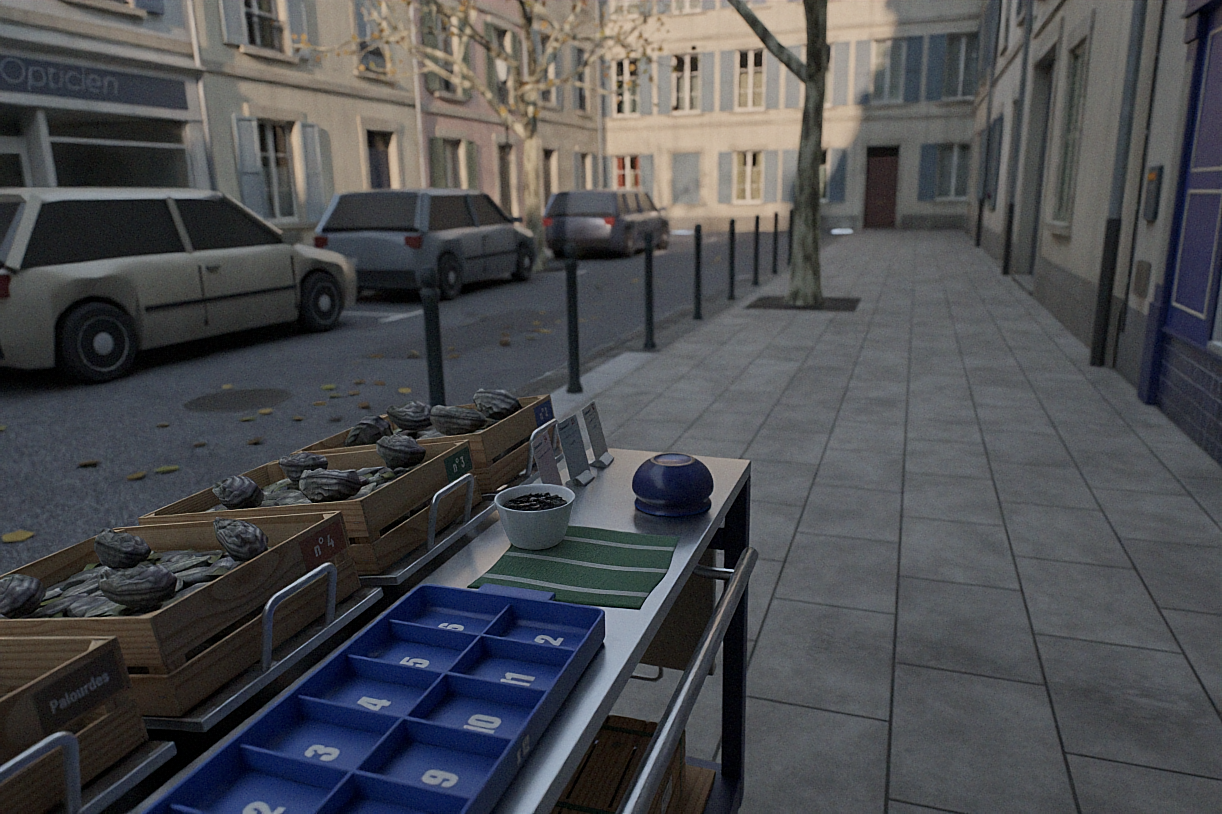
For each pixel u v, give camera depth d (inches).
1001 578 116.80
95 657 27.66
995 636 101.75
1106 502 144.04
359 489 44.64
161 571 33.60
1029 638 101.15
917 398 218.04
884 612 108.04
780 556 125.21
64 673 26.67
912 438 183.16
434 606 38.34
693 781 63.15
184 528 43.02
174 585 33.70
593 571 42.24
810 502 146.69
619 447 180.74
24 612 35.02
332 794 25.36
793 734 84.12
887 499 147.40
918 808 73.75
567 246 222.40
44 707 25.97
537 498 46.07
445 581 41.53
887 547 127.64
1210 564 119.85
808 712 87.62
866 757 80.50
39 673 30.08
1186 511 139.41
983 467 163.28
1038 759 79.75
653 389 233.77
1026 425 191.45
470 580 41.59
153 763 27.99
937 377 241.83
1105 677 92.83
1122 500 144.81
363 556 41.58
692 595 64.40
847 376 245.39
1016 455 170.19
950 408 207.50
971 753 80.78
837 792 75.90
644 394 228.14
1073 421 193.96
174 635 30.50
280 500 47.69
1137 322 226.82
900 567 120.80
